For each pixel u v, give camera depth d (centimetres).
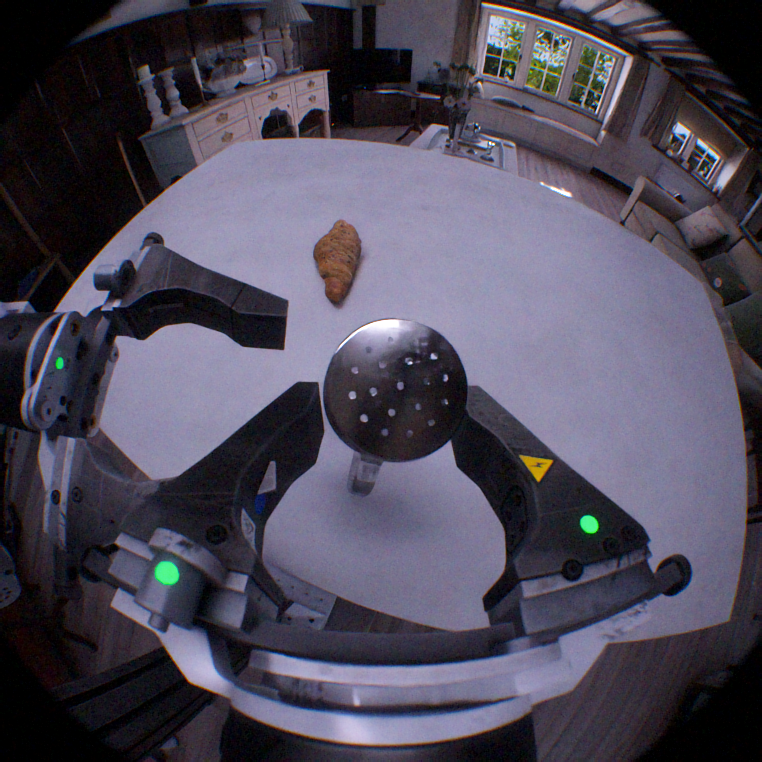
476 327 34.8
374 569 23.1
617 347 34.4
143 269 9.7
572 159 248.2
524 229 45.3
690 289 44.5
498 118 245.8
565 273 40.6
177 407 29.4
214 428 28.5
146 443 27.2
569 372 32.3
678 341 36.0
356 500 26.0
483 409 9.9
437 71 215.4
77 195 75.5
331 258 34.4
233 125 112.8
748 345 68.7
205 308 11.0
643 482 25.6
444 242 41.9
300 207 46.4
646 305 39.2
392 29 172.3
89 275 42.2
